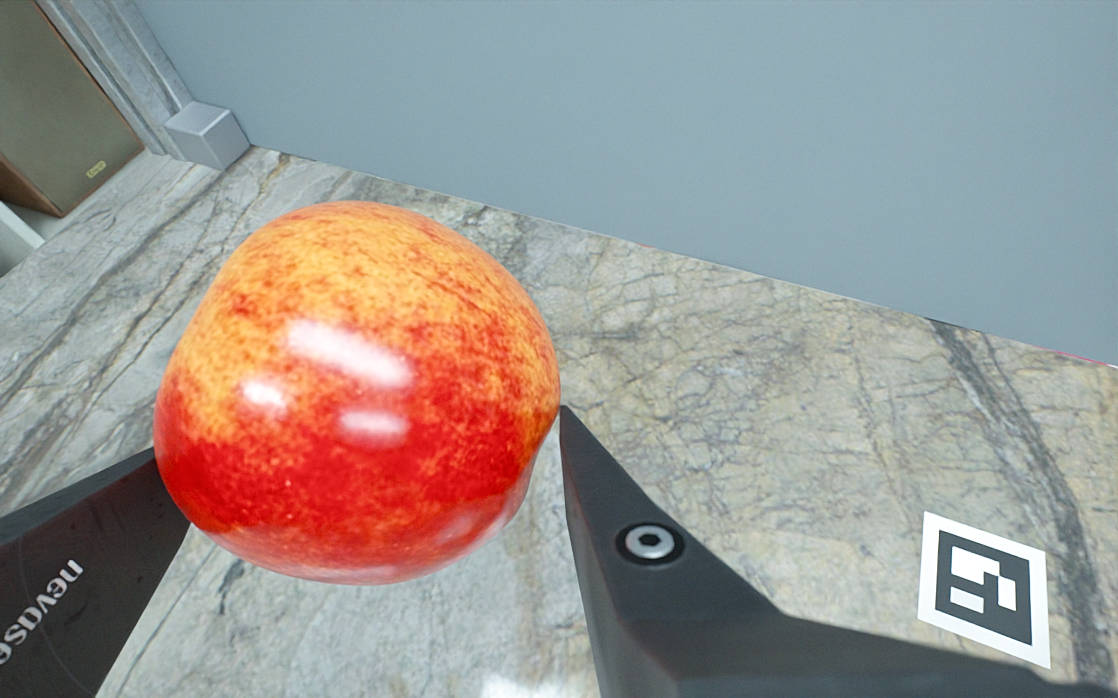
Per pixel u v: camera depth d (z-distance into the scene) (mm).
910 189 297
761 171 322
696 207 360
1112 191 261
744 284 382
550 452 320
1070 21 219
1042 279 309
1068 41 224
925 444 314
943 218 303
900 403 328
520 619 273
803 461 311
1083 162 256
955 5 228
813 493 301
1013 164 268
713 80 290
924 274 335
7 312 394
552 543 292
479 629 271
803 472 308
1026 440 313
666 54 289
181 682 264
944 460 308
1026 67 236
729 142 315
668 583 59
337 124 426
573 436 95
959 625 264
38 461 330
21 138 851
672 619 55
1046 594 270
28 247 848
